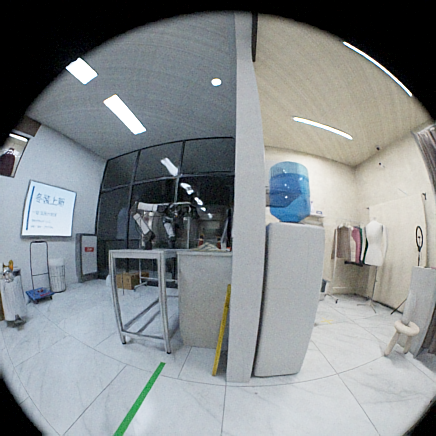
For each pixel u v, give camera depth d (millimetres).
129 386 601
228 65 797
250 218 687
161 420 433
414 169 715
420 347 379
